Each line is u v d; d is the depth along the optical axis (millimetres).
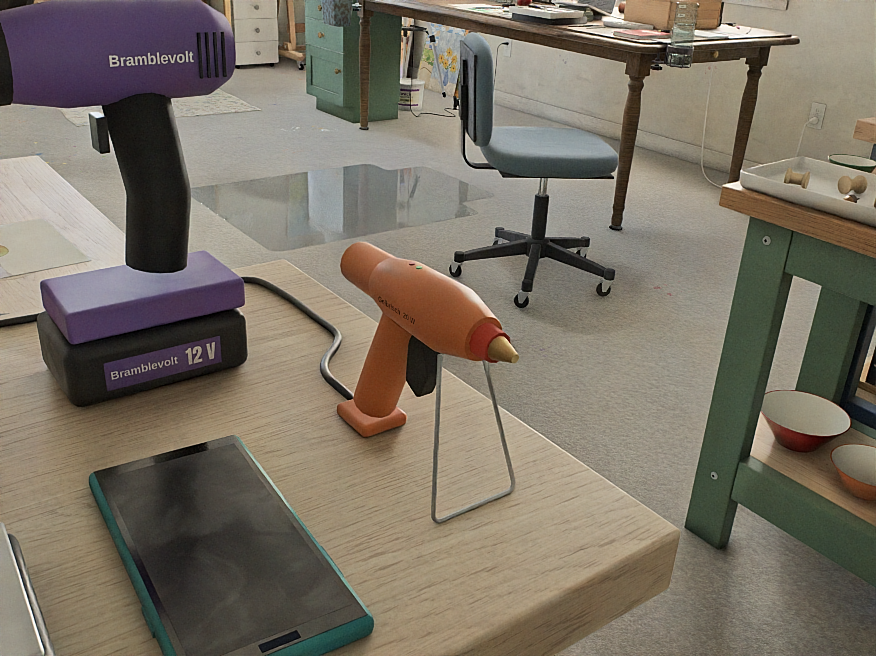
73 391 486
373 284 434
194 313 516
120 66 441
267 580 360
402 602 368
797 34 4019
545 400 2283
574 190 4064
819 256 1435
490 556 397
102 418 486
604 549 405
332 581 361
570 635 394
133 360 498
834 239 1364
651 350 2579
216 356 530
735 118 4389
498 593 375
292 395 519
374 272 437
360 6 4661
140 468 427
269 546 379
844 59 3867
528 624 368
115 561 382
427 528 413
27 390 509
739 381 1625
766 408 1759
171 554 372
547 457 472
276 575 363
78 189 3732
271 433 481
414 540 404
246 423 489
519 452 475
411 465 459
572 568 392
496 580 383
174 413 494
